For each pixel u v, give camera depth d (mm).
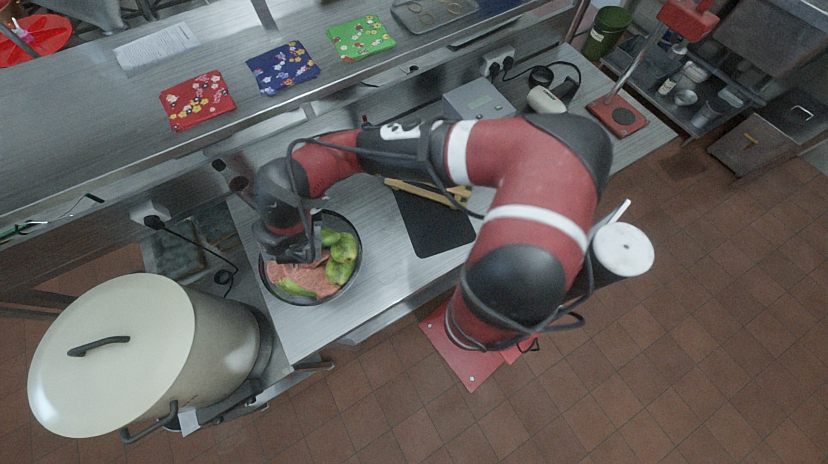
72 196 574
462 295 333
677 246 1888
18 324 1728
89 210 838
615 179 2088
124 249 1906
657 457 1458
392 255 948
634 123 1137
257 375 1081
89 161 586
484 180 377
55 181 568
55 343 728
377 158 463
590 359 1632
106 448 1489
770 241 1898
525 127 328
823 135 1570
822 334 1677
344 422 1523
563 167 281
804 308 1733
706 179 2083
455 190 1009
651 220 1961
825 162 2131
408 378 1601
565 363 1625
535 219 261
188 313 767
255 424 1523
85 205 1028
